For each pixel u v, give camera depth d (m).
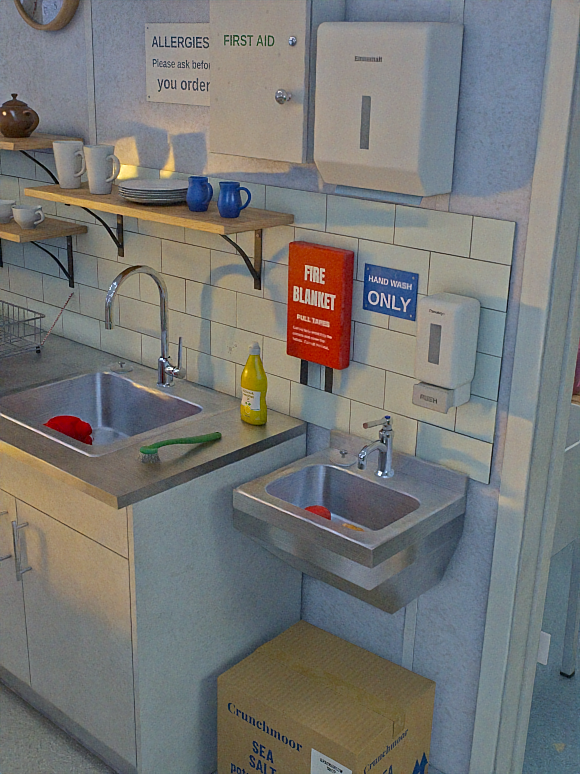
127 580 2.171
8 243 3.238
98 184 2.568
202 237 2.587
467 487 2.197
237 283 2.538
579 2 1.751
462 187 2.021
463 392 2.091
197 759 2.484
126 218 2.785
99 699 2.385
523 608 2.216
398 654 2.469
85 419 2.826
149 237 2.735
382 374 2.279
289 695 2.271
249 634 2.521
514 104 1.897
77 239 2.969
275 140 2.166
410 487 2.215
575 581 2.870
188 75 2.480
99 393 2.835
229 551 2.376
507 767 2.391
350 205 2.224
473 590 2.255
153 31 2.529
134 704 2.282
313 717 2.198
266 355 2.528
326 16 2.072
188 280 2.666
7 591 2.582
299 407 2.491
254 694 2.272
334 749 2.131
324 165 2.099
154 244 2.728
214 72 2.243
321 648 2.453
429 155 1.938
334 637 2.500
